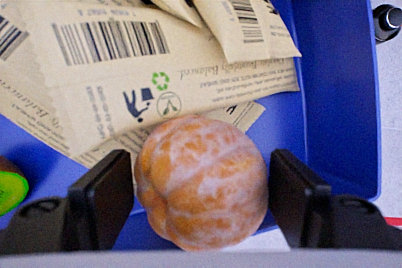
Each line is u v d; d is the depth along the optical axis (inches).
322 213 2.66
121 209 3.62
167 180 3.24
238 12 3.96
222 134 3.54
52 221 2.15
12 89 3.82
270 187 4.17
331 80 5.56
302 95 6.90
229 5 3.89
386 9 11.49
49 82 3.12
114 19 3.47
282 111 6.89
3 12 3.27
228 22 3.75
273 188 3.99
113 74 3.41
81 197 2.62
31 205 2.46
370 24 4.21
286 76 5.80
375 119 4.40
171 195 3.26
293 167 3.31
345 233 2.02
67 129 3.22
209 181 3.11
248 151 3.66
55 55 3.16
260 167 3.65
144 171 3.68
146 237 5.18
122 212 3.67
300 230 2.91
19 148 6.39
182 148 3.25
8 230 2.02
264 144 6.92
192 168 3.19
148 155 3.61
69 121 3.25
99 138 3.37
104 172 3.13
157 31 3.87
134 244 4.99
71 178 6.56
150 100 3.71
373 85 4.35
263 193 3.81
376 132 4.41
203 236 3.19
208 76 4.35
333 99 5.59
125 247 4.96
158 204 3.79
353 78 4.83
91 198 2.68
